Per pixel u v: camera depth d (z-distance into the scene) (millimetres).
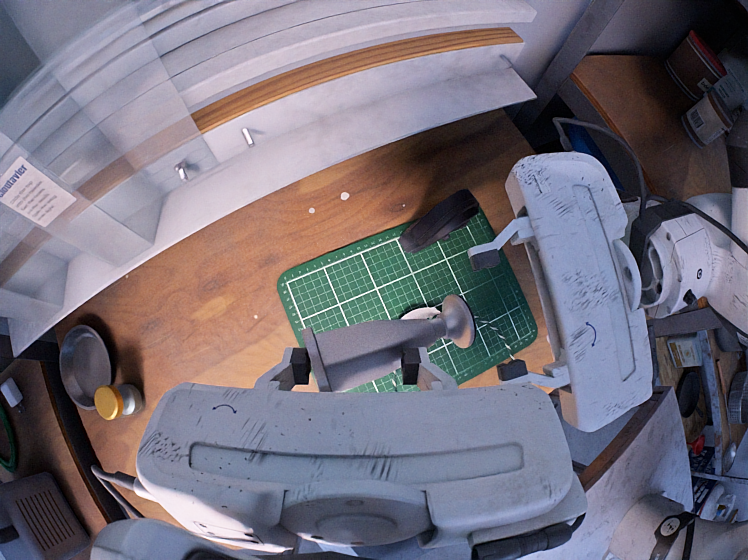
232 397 147
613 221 190
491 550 89
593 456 1164
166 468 99
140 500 327
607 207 193
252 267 421
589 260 195
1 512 117
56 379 344
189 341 392
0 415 264
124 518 318
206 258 418
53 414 302
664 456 375
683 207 174
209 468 111
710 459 906
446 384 171
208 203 306
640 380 175
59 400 329
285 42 230
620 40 437
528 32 363
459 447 126
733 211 130
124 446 345
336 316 413
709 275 158
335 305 415
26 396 297
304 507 98
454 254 442
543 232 202
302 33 234
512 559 86
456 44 314
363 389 395
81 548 213
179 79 216
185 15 198
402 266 433
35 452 275
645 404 438
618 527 338
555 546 87
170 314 397
